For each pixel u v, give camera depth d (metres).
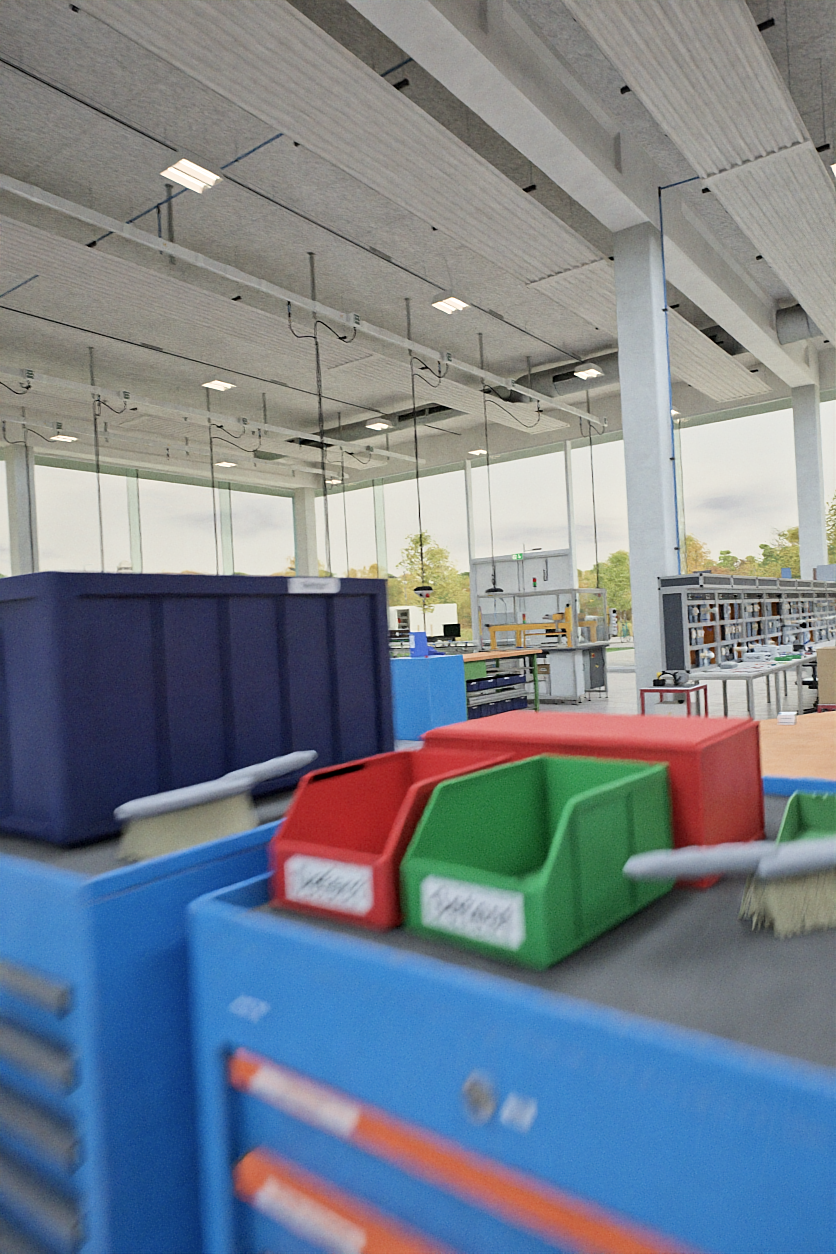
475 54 6.444
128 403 18.173
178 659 1.055
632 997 0.585
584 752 0.881
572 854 0.672
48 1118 0.821
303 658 1.236
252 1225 0.762
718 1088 0.459
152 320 13.515
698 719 0.979
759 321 13.167
